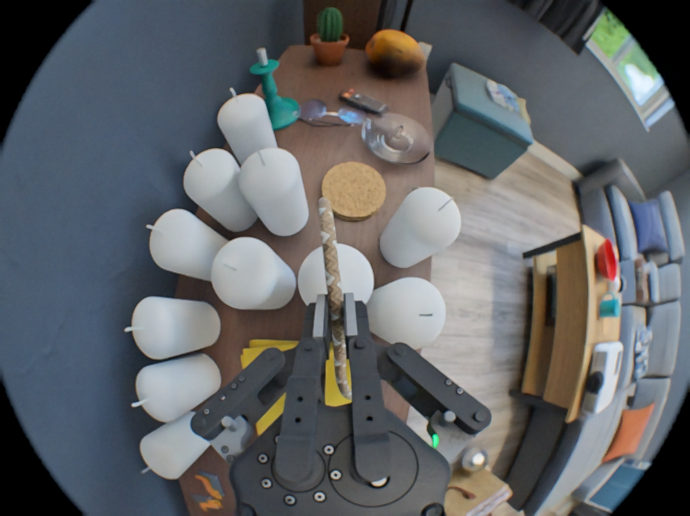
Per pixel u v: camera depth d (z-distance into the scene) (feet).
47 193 0.265
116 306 0.817
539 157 4.043
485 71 2.592
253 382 0.283
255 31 1.297
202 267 0.776
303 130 1.211
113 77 0.371
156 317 0.566
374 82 1.358
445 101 2.832
